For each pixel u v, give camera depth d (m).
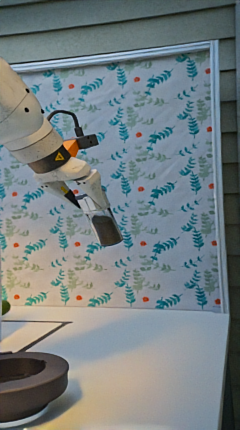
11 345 0.885
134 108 1.213
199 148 1.166
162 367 0.734
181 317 1.086
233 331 1.265
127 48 1.351
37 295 1.271
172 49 1.176
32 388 0.533
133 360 0.771
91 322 1.053
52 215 1.266
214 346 0.845
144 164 1.202
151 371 0.716
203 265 1.156
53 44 1.412
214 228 1.151
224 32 1.288
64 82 1.267
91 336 0.930
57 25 1.405
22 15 1.440
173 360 0.767
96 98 1.241
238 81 1.267
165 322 1.037
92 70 1.246
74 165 0.647
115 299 1.213
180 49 1.166
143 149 1.204
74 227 1.248
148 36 1.341
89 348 0.846
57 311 1.190
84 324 1.036
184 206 1.172
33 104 0.511
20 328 1.019
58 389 0.563
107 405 0.596
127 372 0.714
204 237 1.157
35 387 0.535
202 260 1.156
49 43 1.416
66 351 0.832
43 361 0.628
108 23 1.376
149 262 1.192
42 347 0.863
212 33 1.296
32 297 1.275
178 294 1.170
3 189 1.307
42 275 1.269
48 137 0.617
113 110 1.228
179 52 1.179
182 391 0.636
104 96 1.236
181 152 1.177
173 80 1.188
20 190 1.294
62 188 0.716
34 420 0.561
